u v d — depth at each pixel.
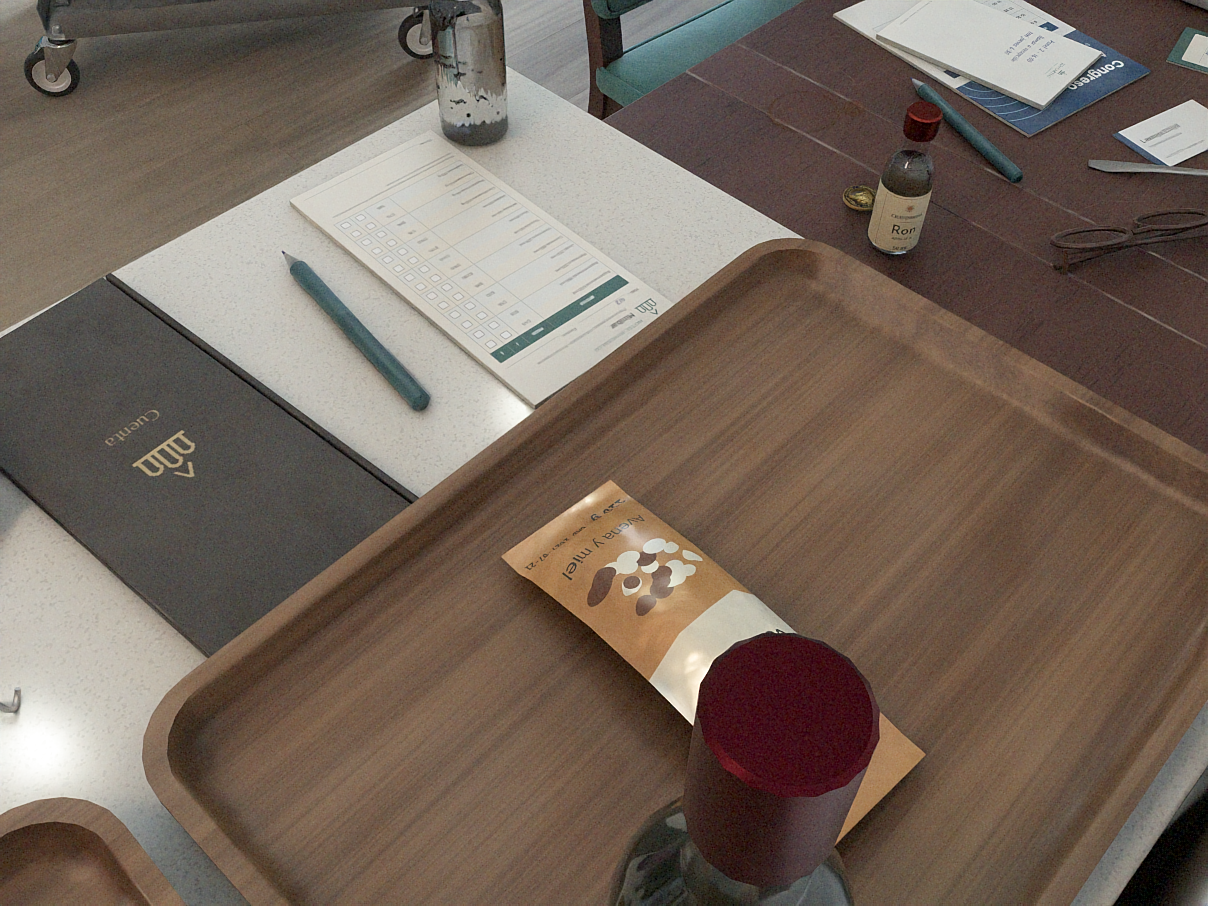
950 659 0.481
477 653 0.479
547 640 0.484
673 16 2.406
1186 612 0.497
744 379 0.579
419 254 0.636
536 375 0.580
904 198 0.756
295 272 0.620
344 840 0.429
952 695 0.470
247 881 0.399
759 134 0.886
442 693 0.467
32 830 0.412
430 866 0.423
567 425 0.545
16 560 0.510
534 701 0.466
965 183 0.852
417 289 0.618
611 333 0.600
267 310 0.612
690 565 0.464
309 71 2.259
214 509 0.518
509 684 0.470
